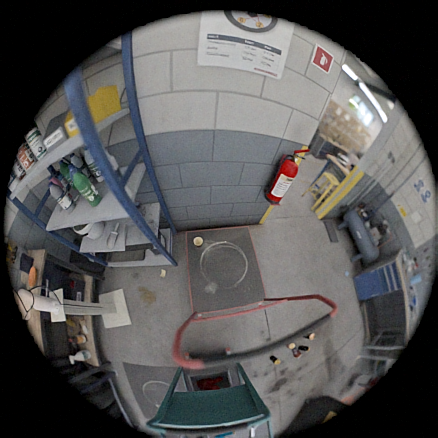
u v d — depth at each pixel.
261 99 0.444
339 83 1.119
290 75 0.294
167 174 0.803
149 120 0.456
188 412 0.174
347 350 0.757
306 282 1.318
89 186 0.386
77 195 0.491
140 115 0.414
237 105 0.475
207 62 0.254
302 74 0.272
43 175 0.315
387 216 0.986
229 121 0.556
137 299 1.047
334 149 3.389
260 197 1.192
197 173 0.850
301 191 2.191
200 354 0.859
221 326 1.033
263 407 0.165
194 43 0.156
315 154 3.368
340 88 1.250
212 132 0.605
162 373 0.673
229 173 0.896
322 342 0.904
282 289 1.265
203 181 0.925
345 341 0.847
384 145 0.492
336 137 2.860
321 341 0.913
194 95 0.402
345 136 2.723
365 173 0.923
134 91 0.280
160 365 0.725
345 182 1.232
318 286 1.294
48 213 0.561
